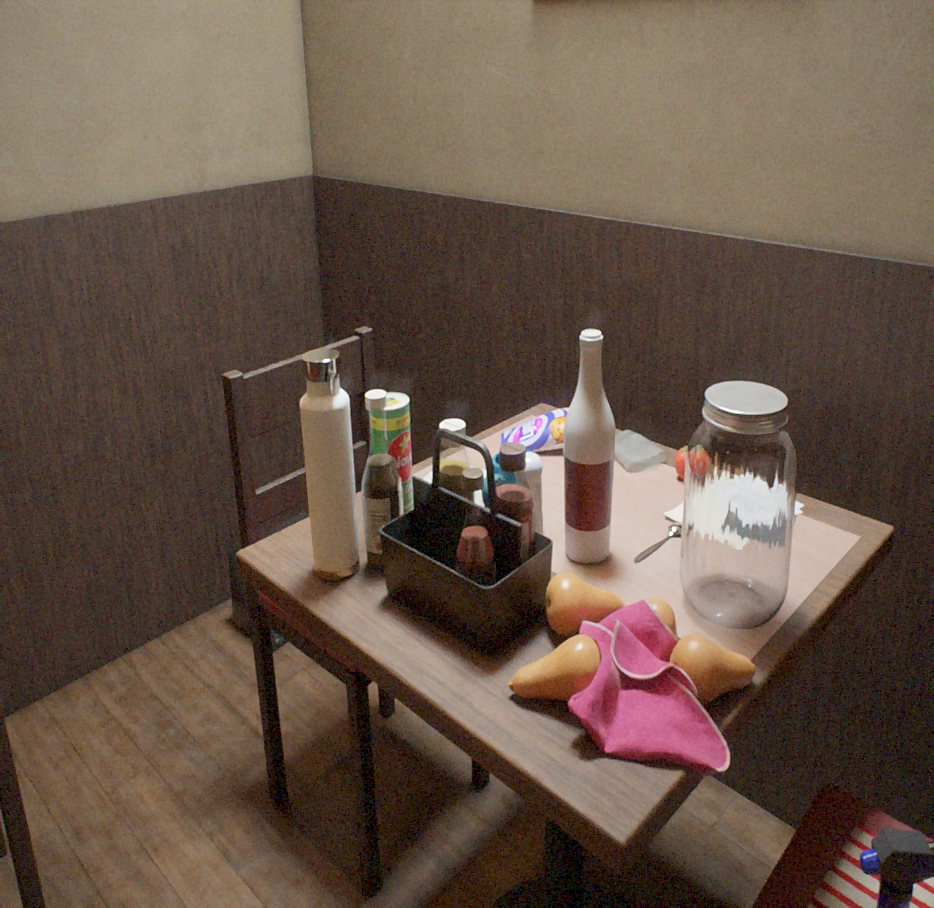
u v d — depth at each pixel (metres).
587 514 1.276
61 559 2.376
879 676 1.713
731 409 1.083
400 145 2.434
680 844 1.916
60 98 2.172
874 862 1.007
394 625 1.183
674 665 0.999
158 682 2.456
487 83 2.144
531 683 1.023
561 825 0.914
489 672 1.089
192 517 2.659
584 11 1.891
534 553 1.189
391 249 2.542
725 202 1.747
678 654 1.009
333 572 1.279
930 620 1.614
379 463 1.270
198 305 2.543
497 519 1.139
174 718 2.321
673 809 0.924
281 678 2.457
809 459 1.720
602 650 1.011
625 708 1.004
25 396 2.226
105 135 2.270
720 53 1.685
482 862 1.888
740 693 1.042
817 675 1.815
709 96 1.721
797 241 1.655
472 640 1.125
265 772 2.139
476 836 1.950
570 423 1.255
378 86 2.447
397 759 2.167
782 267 1.672
